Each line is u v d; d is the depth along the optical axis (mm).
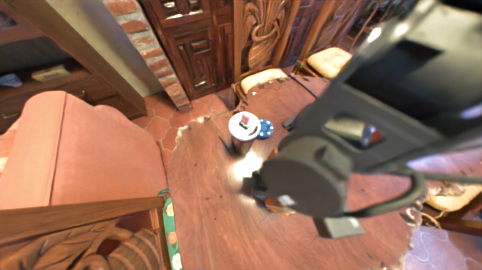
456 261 847
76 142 467
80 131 504
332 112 92
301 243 288
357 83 96
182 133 419
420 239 900
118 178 577
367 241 289
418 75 75
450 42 62
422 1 76
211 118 446
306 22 1280
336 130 113
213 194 335
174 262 457
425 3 76
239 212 316
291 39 1345
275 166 96
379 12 1875
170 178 353
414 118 88
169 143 1245
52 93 495
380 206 93
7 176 341
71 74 876
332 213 79
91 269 274
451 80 69
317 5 1178
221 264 272
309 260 275
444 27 63
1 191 324
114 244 440
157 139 1266
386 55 79
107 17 899
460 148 86
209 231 298
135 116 1351
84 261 261
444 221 546
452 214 563
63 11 800
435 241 895
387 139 78
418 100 80
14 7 551
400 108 89
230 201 327
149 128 1324
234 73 876
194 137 412
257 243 288
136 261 369
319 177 74
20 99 812
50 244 233
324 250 282
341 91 83
